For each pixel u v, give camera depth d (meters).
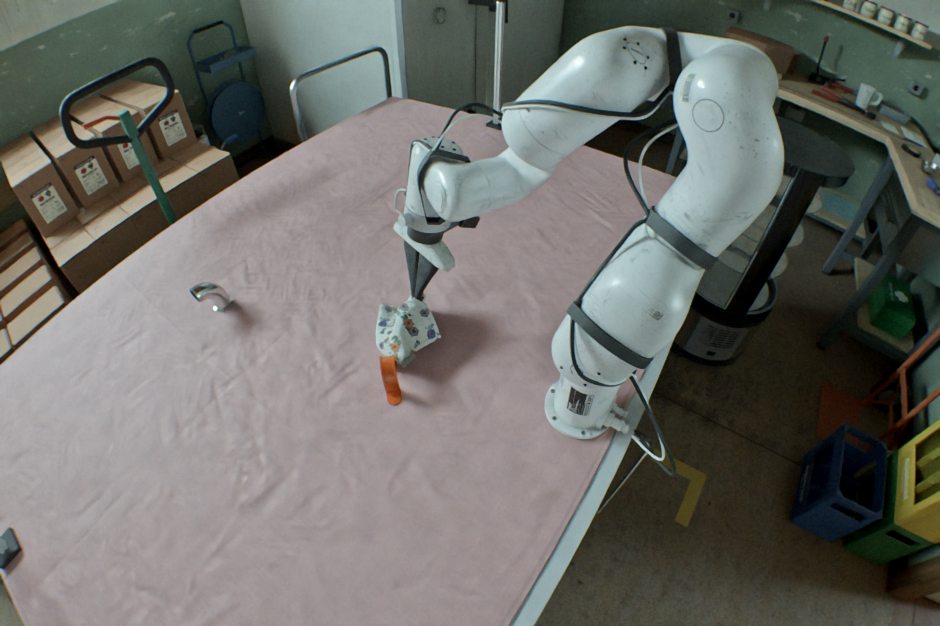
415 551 0.595
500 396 0.779
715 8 2.271
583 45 0.357
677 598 1.157
